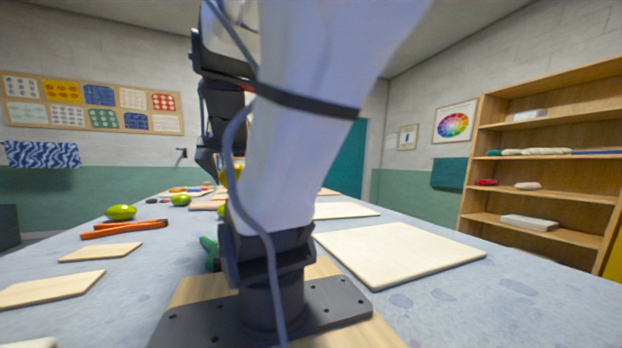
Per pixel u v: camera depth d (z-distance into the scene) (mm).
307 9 66
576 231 1391
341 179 3221
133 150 2126
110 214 495
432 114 2413
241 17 168
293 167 114
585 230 1369
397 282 264
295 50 75
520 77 1654
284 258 196
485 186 1731
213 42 201
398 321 205
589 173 1343
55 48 1782
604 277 980
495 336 189
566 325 204
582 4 1346
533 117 1432
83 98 1901
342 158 3149
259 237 149
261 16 90
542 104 1535
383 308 223
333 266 294
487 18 1755
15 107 1759
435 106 2372
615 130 1244
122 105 2010
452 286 266
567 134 1425
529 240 1638
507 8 1640
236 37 143
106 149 2046
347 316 189
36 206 1947
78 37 1818
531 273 302
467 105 2035
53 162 1704
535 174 1588
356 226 512
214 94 266
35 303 218
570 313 221
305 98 86
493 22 1803
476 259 340
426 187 2532
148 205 703
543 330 197
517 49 1665
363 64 86
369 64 87
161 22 1886
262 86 102
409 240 401
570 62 1405
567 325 204
